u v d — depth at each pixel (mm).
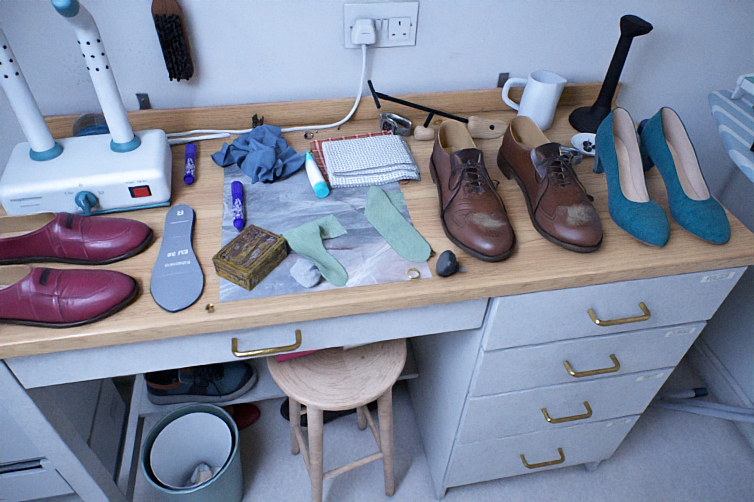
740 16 1179
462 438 1140
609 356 1015
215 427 1317
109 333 718
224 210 909
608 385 1097
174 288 766
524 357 961
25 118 823
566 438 1241
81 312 713
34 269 706
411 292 784
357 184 966
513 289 816
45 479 1288
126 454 1275
